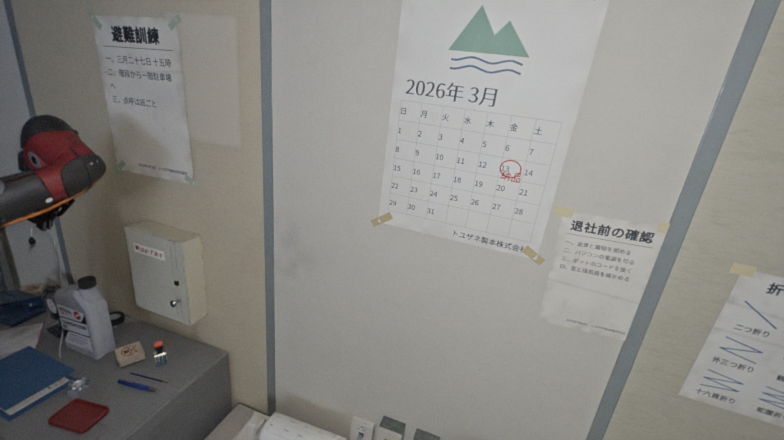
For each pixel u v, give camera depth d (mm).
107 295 1325
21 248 1423
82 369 1063
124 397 990
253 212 988
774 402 700
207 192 1021
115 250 1233
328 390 1092
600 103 652
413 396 991
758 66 569
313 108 840
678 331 721
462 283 844
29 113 1170
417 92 749
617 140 660
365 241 898
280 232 977
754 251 641
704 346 712
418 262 866
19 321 1204
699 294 689
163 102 976
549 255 760
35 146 820
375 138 811
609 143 666
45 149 814
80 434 882
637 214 684
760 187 612
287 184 925
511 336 843
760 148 597
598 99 652
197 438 1127
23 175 742
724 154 615
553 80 663
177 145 1003
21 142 830
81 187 824
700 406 749
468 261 824
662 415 780
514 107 698
